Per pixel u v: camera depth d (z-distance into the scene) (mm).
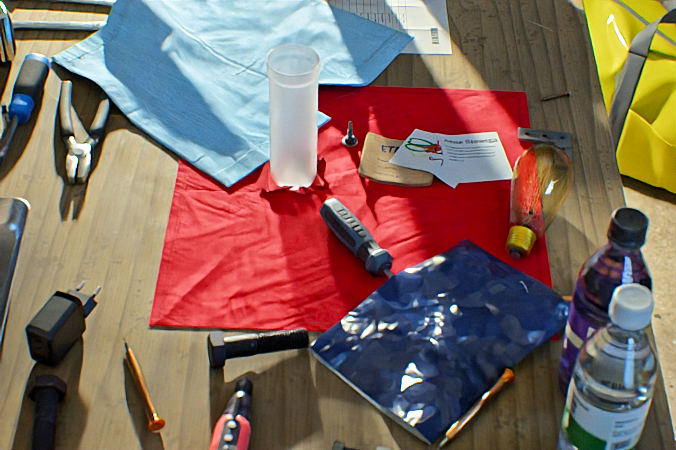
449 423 1128
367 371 1165
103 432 1112
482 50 1565
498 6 1640
